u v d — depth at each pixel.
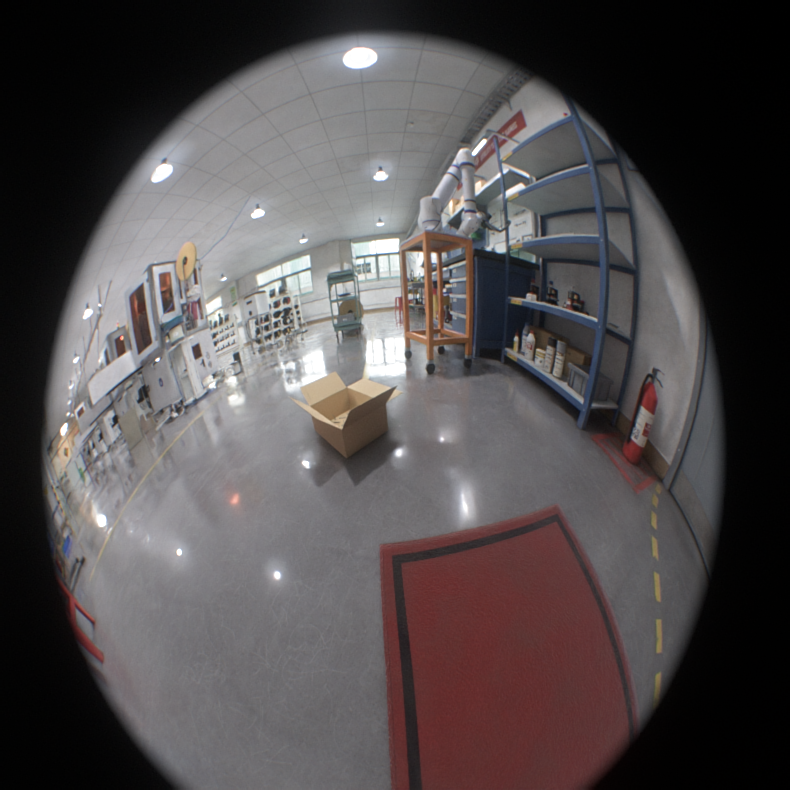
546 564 0.393
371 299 8.538
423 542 0.511
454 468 0.709
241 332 8.461
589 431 0.772
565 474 0.602
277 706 0.241
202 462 0.922
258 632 0.355
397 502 0.628
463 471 0.693
